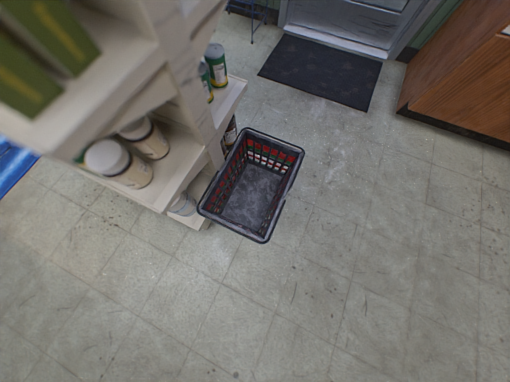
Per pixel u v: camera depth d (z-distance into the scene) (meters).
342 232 0.872
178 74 0.286
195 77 0.327
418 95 0.959
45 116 0.191
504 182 0.964
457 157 1.017
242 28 1.419
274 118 1.111
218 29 1.414
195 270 0.813
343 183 0.961
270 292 0.783
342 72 1.246
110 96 0.207
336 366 0.696
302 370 0.691
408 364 0.697
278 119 1.109
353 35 1.327
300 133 1.073
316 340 0.724
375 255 0.836
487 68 0.729
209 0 0.282
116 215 0.900
